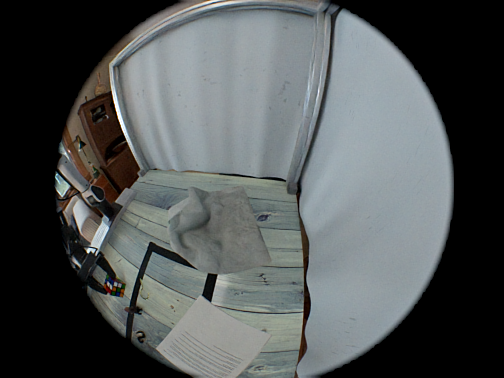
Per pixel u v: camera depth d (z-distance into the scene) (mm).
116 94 204
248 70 263
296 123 376
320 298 180
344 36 75
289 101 326
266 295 234
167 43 148
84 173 532
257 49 208
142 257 252
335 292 143
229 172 572
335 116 220
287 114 360
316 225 310
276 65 240
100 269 135
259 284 256
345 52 105
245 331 155
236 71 269
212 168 558
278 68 247
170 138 443
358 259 119
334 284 152
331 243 216
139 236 301
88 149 546
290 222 401
